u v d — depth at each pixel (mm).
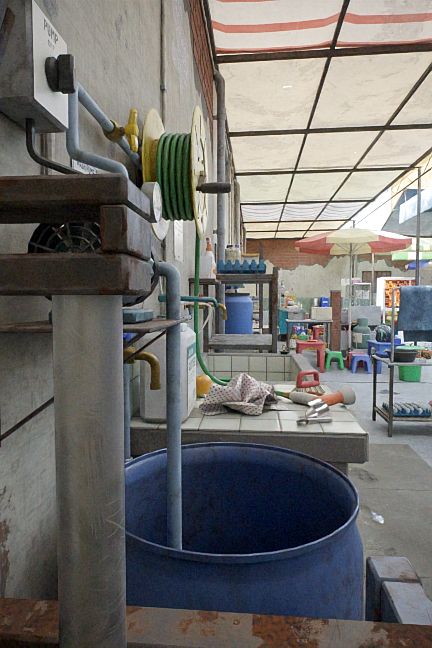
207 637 228
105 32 986
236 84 3811
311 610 580
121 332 179
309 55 3297
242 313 3609
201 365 1464
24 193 161
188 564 573
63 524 174
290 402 1341
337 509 848
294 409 1256
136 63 1240
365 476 2753
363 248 8022
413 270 13265
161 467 941
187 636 229
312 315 7391
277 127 4881
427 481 2678
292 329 11466
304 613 575
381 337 6688
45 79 577
